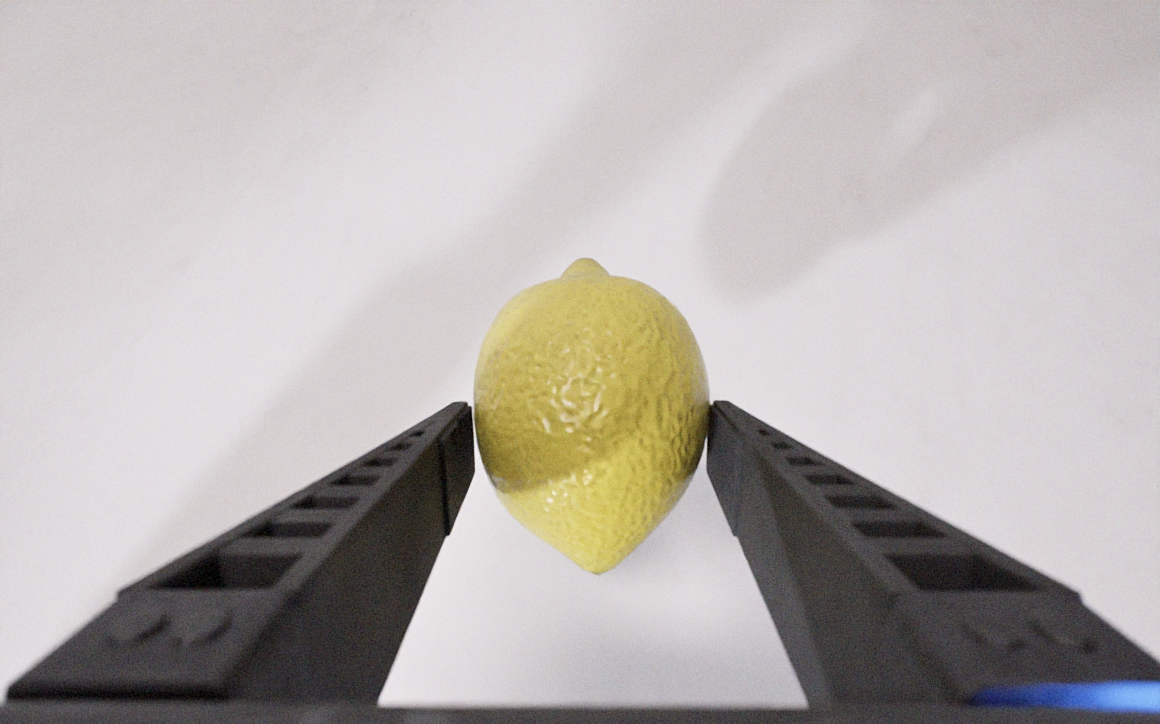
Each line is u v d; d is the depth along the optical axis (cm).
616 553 12.1
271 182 27.1
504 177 26.8
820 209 25.5
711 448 13.7
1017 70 29.1
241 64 30.9
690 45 30.6
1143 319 22.6
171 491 20.6
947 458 20.3
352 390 22.1
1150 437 20.5
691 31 31.1
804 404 21.4
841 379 21.8
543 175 26.8
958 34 30.5
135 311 24.0
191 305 24.1
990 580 6.4
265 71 30.6
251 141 28.3
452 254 24.9
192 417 21.8
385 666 8.3
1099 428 20.7
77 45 32.0
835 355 22.3
